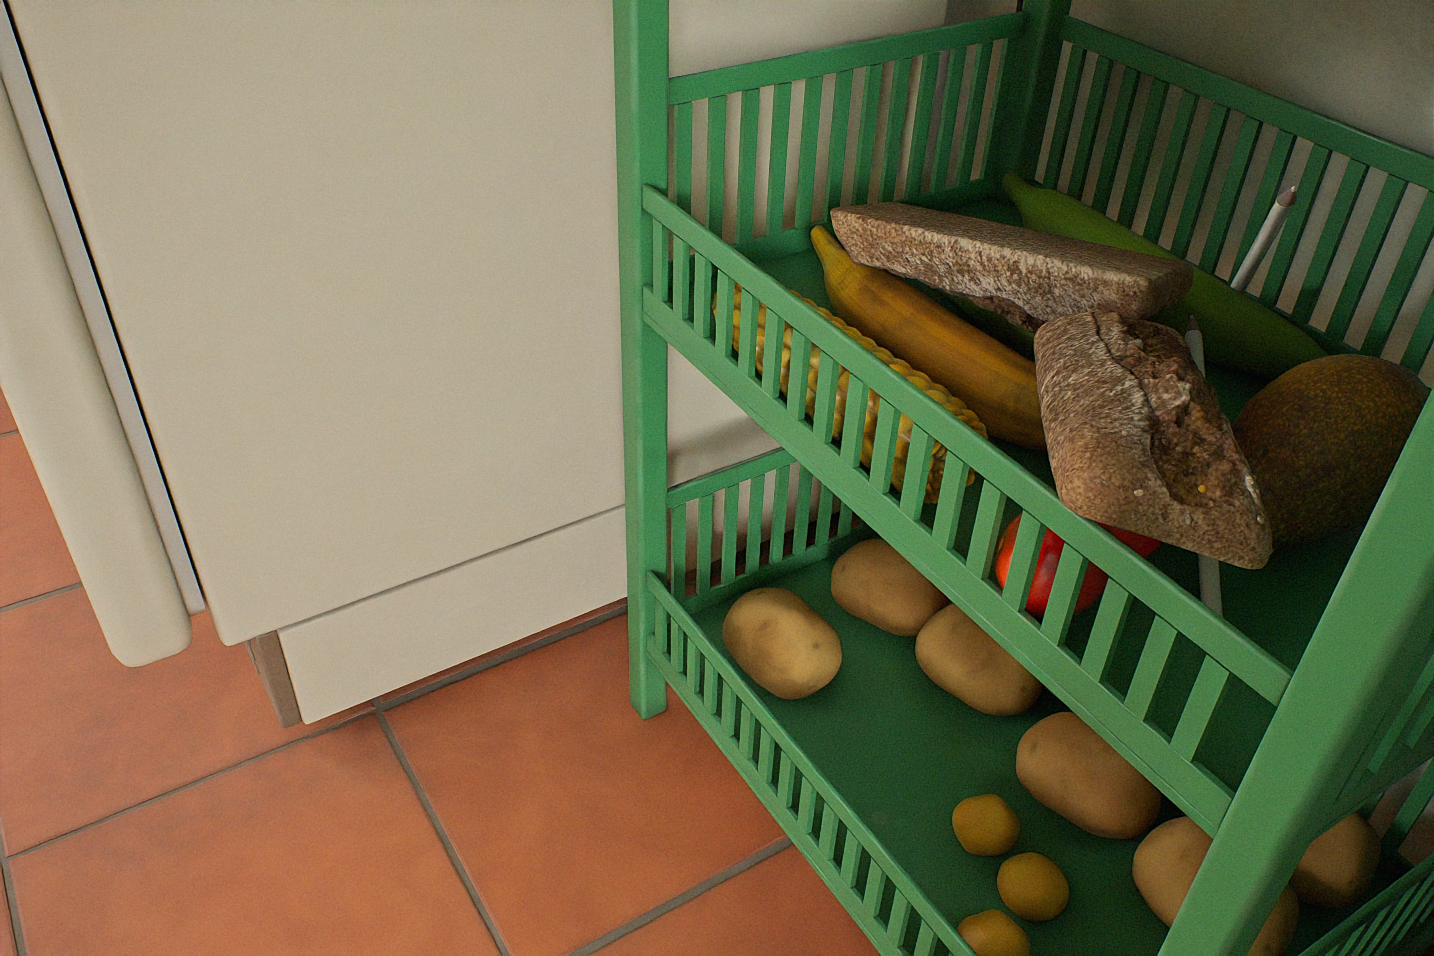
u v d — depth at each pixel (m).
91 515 0.659
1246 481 0.404
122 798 0.807
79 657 0.906
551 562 0.876
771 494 0.971
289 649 0.787
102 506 0.659
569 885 0.766
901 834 0.715
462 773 0.832
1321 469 0.477
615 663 0.918
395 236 0.666
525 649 0.928
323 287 0.659
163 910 0.743
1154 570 0.391
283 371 0.674
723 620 0.852
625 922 0.747
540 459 0.815
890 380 0.480
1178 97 0.714
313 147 0.614
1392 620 0.315
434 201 0.667
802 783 0.676
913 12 0.778
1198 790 0.404
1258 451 0.492
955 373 0.560
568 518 0.860
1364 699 0.332
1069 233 0.671
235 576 0.732
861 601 0.828
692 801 0.820
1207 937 0.417
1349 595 0.324
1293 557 0.513
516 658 0.919
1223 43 0.678
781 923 0.750
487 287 0.717
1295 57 0.644
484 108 0.653
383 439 0.736
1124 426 0.418
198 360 0.643
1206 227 0.727
